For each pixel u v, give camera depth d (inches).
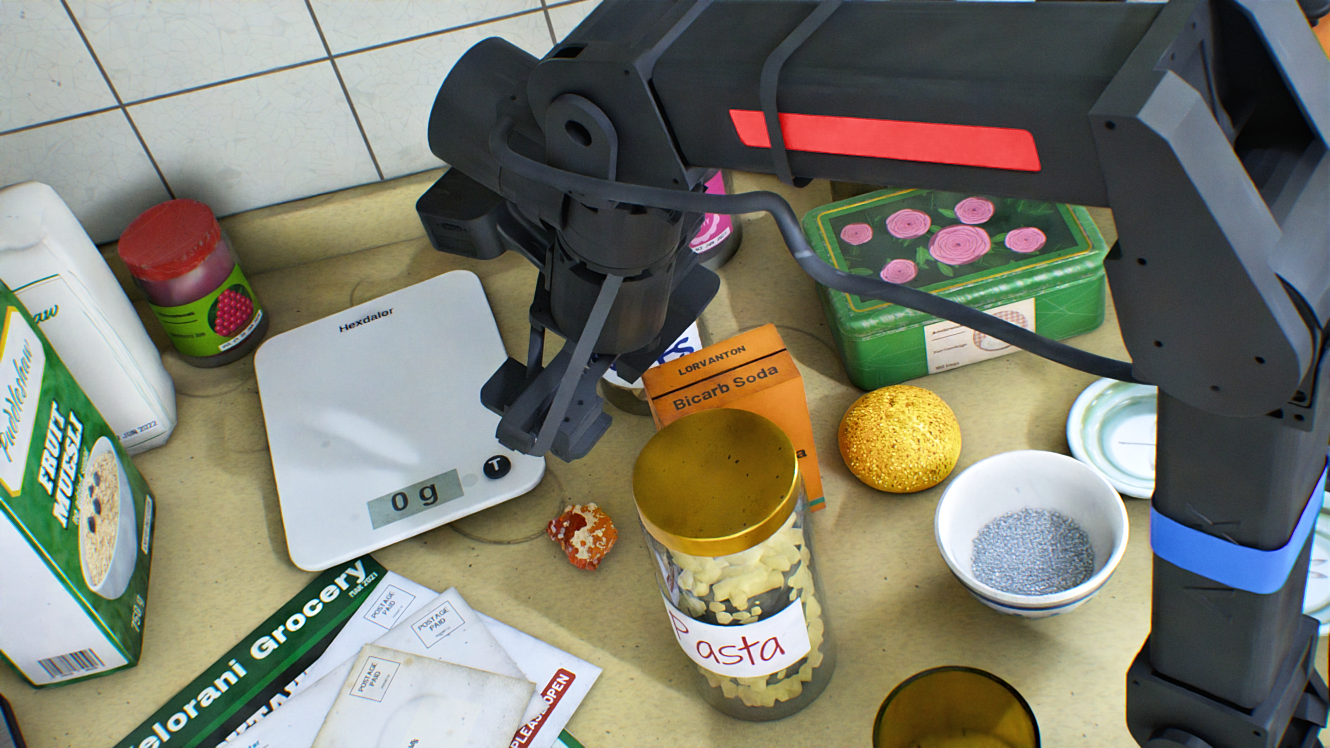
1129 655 32.04
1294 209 18.41
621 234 26.05
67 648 36.07
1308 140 19.08
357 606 36.86
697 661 31.60
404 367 41.23
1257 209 17.60
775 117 21.20
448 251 29.59
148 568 38.95
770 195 22.04
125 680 36.90
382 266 45.34
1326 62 18.73
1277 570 21.96
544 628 35.47
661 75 22.28
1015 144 19.08
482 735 33.52
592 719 33.59
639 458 29.56
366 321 42.78
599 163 23.94
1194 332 18.55
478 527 37.89
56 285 37.40
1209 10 18.16
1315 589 31.83
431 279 43.42
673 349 37.50
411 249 45.60
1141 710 26.27
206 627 37.50
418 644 35.58
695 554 28.36
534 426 28.64
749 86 21.24
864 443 35.71
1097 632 32.55
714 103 21.92
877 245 37.97
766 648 30.50
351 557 37.30
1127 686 26.00
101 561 36.28
